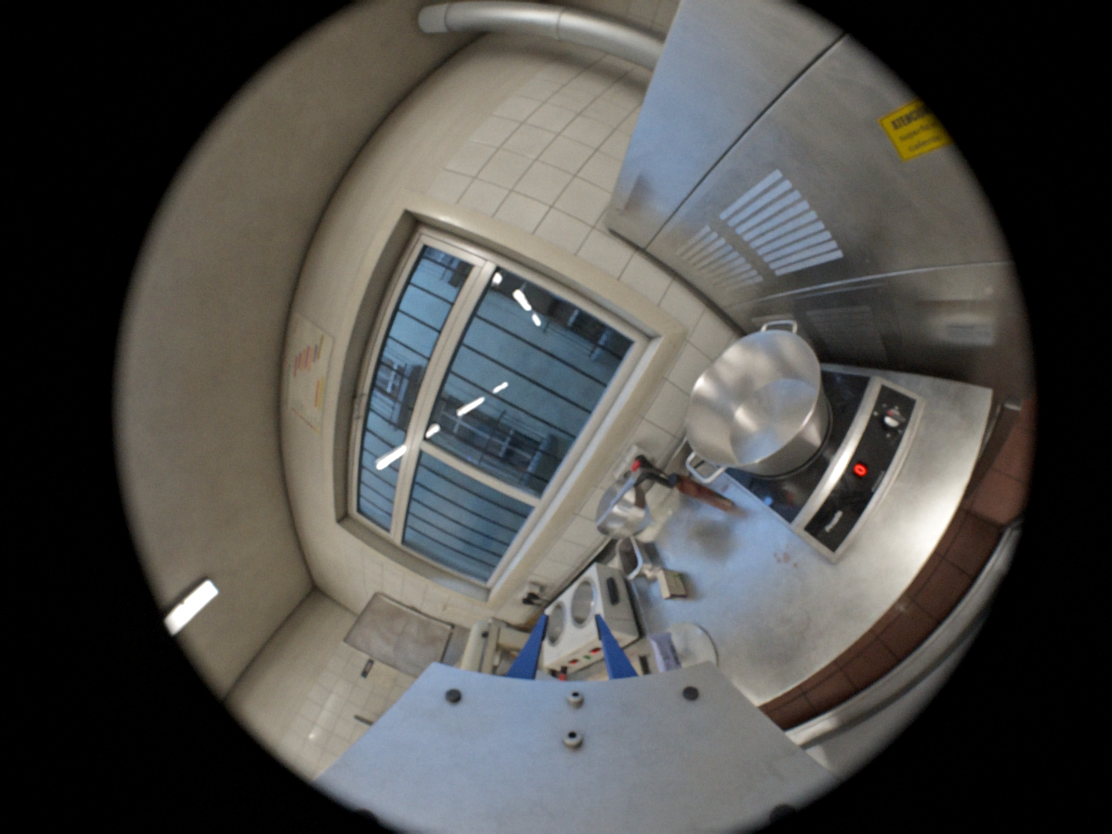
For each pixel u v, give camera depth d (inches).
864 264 5.92
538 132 16.64
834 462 9.15
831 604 6.15
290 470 25.85
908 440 5.28
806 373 12.20
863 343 10.05
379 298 23.29
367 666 27.94
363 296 20.39
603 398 29.56
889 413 6.22
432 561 36.22
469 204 19.06
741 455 16.96
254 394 16.72
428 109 13.21
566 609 25.25
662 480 21.06
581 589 26.63
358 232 17.99
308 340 20.73
